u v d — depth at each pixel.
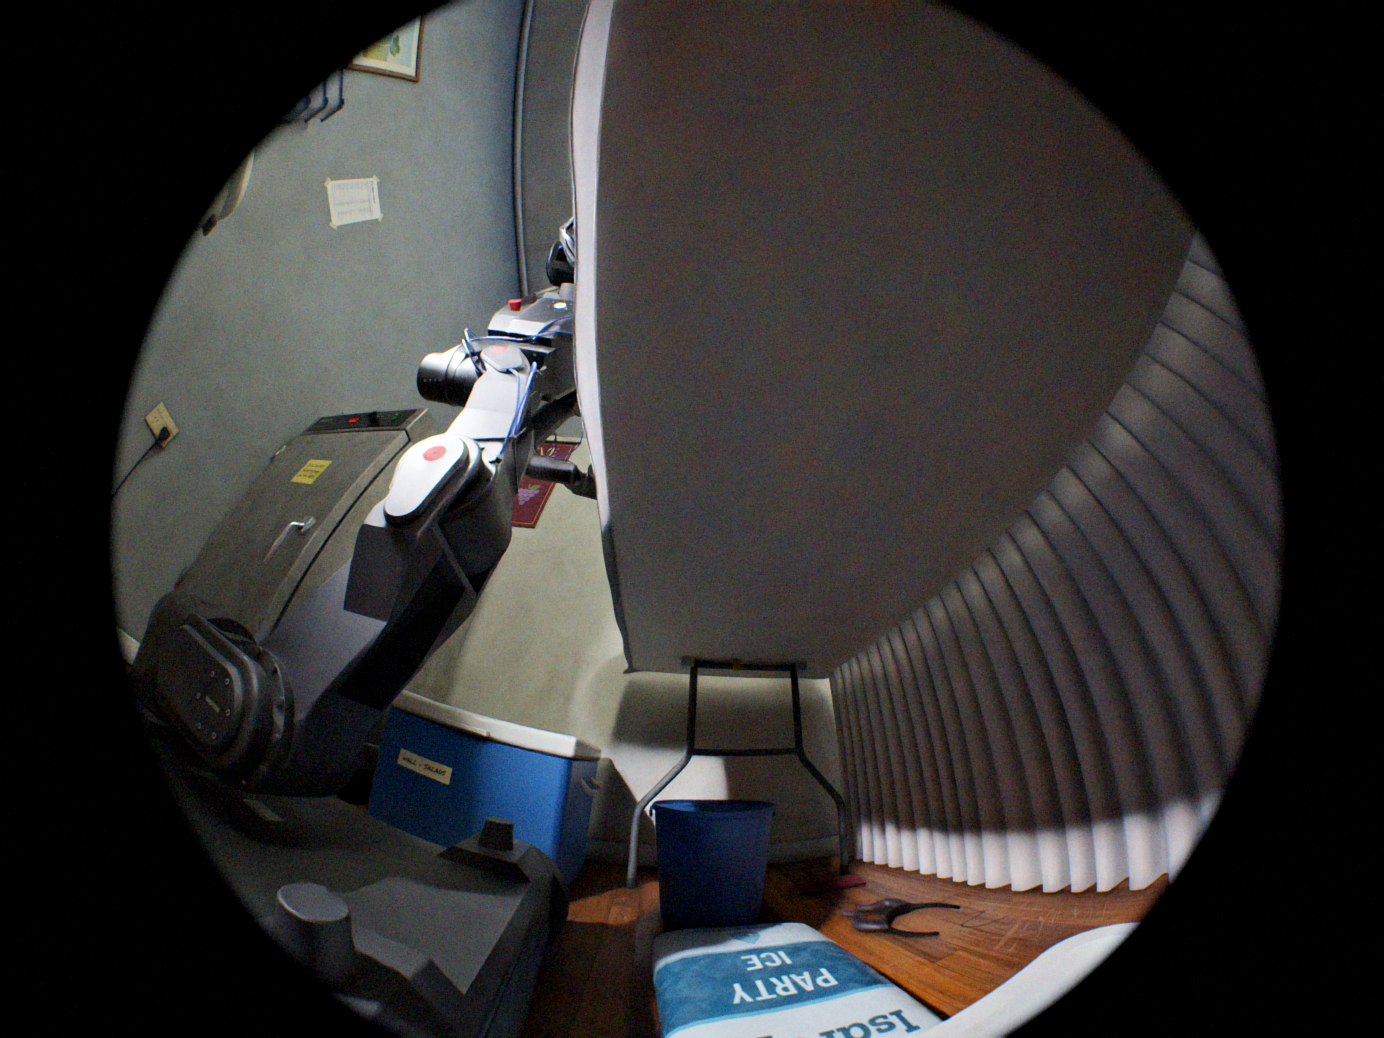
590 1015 0.111
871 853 0.631
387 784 0.426
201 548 0.300
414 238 0.899
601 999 0.143
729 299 0.254
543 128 1.094
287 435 0.627
